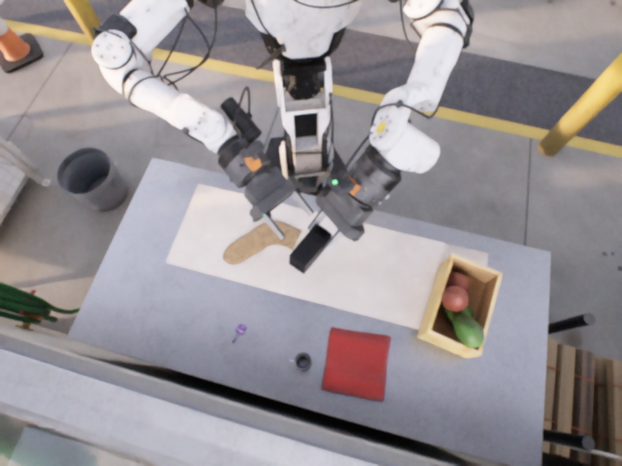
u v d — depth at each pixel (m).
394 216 1.088
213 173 1.139
